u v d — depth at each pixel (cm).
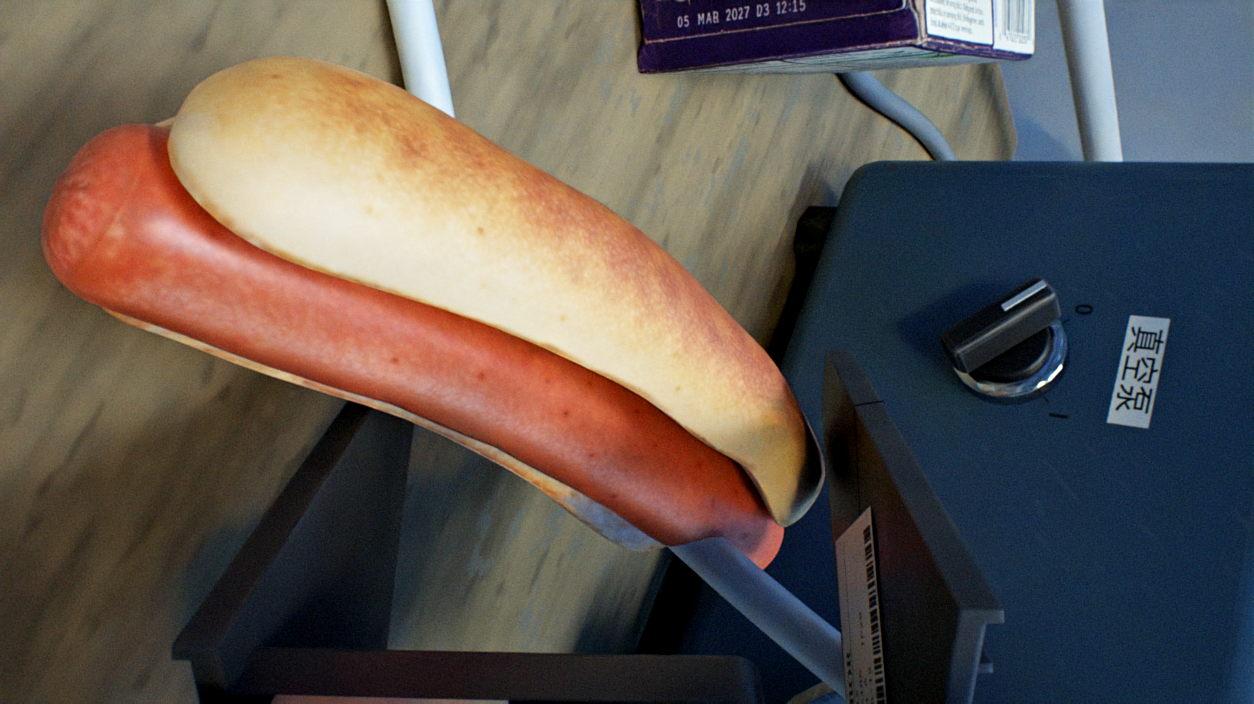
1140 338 22.6
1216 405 21.0
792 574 24.1
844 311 27.3
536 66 20.1
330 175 9.0
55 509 13.3
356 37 16.4
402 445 15.4
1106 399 22.3
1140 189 24.5
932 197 27.7
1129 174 24.9
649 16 22.3
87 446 13.5
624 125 22.9
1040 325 22.7
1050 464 22.2
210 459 15.2
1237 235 22.6
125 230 8.8
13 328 12.6
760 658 23.4
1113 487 21.3
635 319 11.8
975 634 9.2
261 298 9.8
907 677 10.8
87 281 9.0
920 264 26.8
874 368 25.9
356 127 9.4
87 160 9.0
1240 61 49.5
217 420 15.2
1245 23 50.4
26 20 12.2
